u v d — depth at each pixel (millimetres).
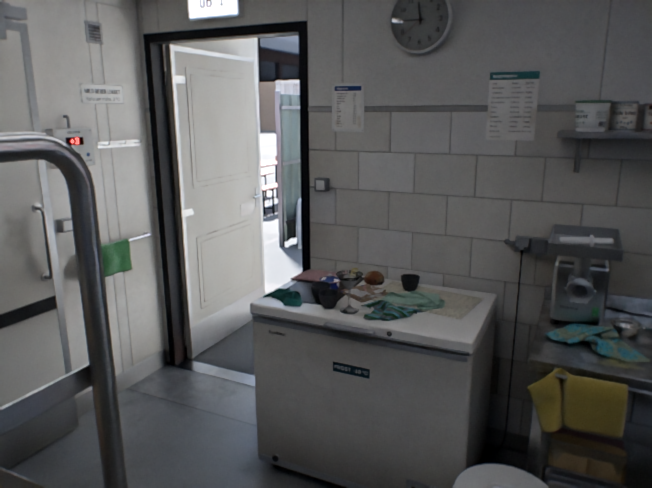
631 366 1828
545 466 2186
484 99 2431
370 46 2604
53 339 2756
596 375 1799
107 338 498
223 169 3870
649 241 2271
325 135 2810
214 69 3673
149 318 3501
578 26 2211
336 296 2314
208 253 3796
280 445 2528
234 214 4066
